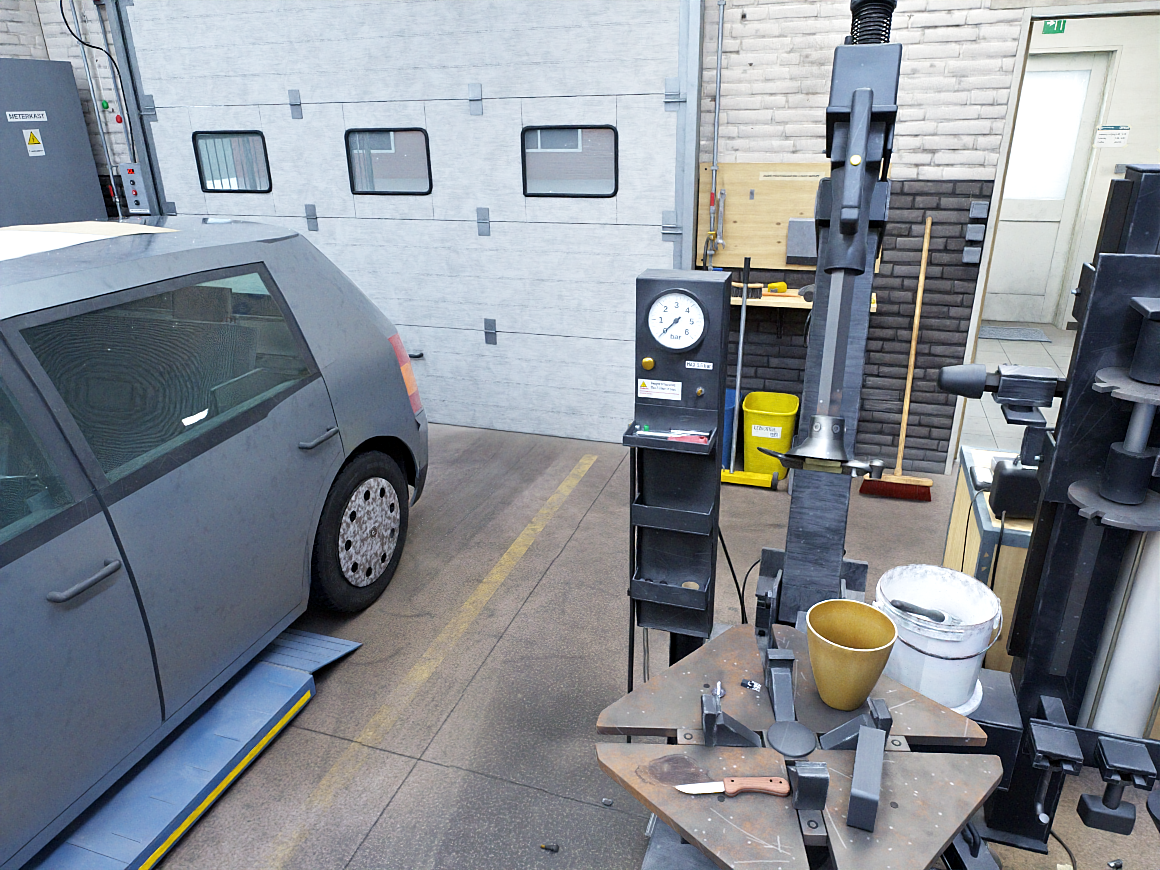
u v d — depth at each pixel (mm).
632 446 1511
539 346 4490
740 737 1322
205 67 4516
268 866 2041
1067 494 1515
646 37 3722
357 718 2534
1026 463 1611
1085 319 1398
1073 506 1539
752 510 3778
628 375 4381
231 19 4357
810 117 3684
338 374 2746
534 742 2422
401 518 3240
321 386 2655
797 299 3776
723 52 3702
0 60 4334
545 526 3675
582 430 4600
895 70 1382
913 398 4002
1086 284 1412
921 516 3690
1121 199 1362
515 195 4209
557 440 4626
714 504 1630
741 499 3886
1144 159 6021
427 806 2207
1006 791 1816
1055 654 1653
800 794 1189
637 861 2032
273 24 4290
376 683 2687
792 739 1325
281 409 2474
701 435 1530
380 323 3026
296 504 2538
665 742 2411
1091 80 6075
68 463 1847
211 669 2288
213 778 2176
